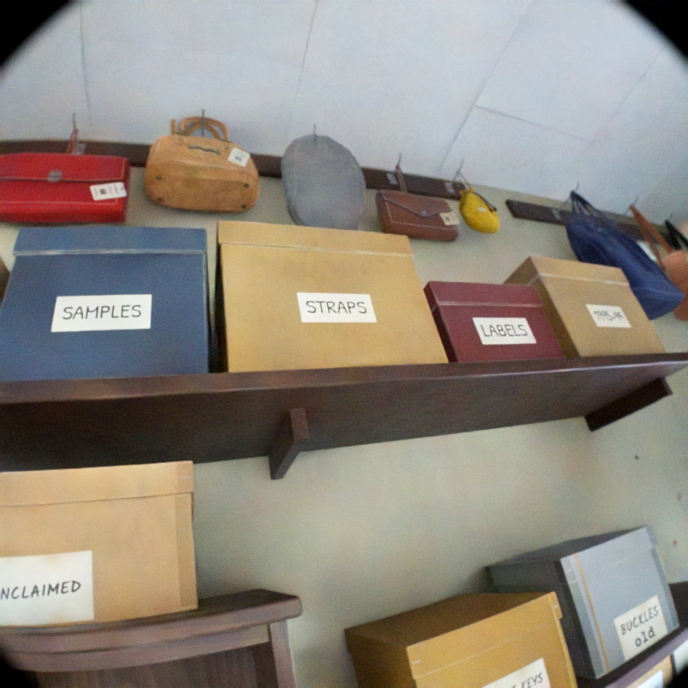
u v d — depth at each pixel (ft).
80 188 2.186
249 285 1.586
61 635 0.762
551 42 2.733
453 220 3.112
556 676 1.247
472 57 2.791
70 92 2.413
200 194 2.397
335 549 1.898
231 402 1.321
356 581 1.852
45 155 2.188
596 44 2.758
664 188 4.461
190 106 2.743
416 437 2.294
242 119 2.928
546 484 2.434
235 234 1.683
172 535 1.098
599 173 4.097
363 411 1.680
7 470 1.508
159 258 1.515
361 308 1.698
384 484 2.133
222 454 1.837
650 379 2.271
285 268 1.685
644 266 3.336
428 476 2.231
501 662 1.223
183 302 1.449
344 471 2.104
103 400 1.127
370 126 3.199
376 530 2.000
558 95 3.177
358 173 2.750
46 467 1.557
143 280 1.449
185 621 0.856
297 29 2.424
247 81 2.676
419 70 2.831
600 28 2.626
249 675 1.516
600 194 4.406
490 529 2.179
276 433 1.713
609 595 1.484
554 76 3.007
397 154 3.497
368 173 3.397
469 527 2.150
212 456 1.836
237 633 0.911
